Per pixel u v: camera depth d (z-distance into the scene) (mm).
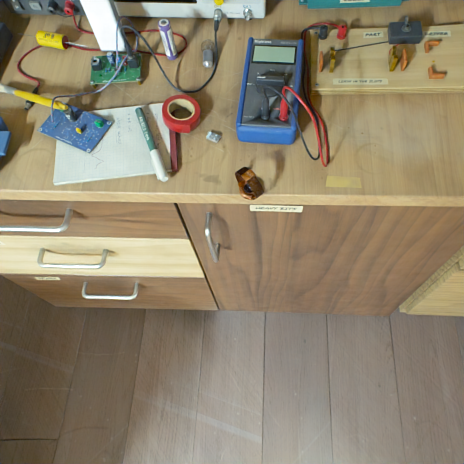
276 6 762
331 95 675
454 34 695
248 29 743
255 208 678
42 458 1218
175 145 644
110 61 704
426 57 680
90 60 731
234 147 645
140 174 630
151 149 629
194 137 656
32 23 771
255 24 747
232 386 1265
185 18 761
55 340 1349
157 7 733
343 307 1184
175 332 1339
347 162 623
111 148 648
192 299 1182
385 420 1209
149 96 693
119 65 708
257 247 825
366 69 677
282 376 1269
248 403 1244
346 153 630
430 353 1276
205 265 930
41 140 667
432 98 662
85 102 694
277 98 629
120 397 1270
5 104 699
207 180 623
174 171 631
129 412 1252
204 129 661
